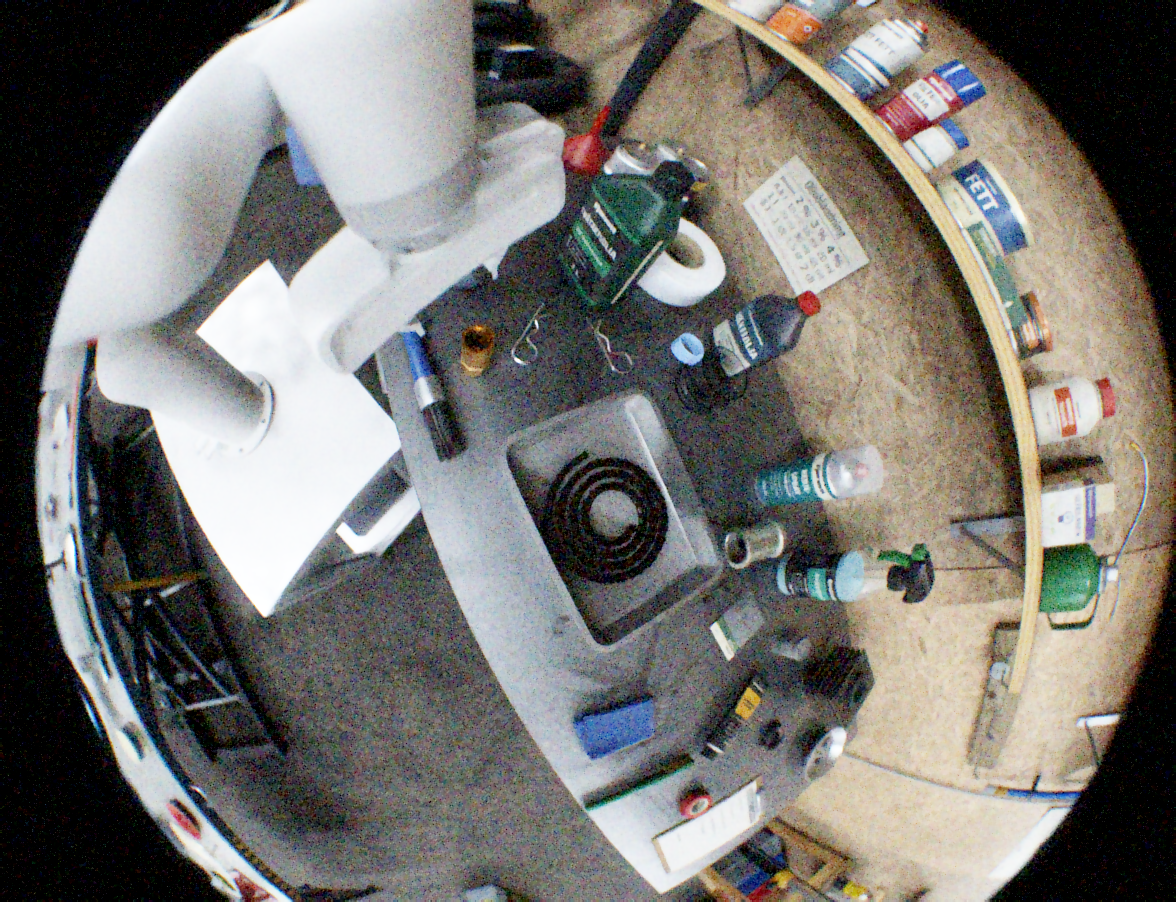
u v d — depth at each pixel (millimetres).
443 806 953
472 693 1111
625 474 457
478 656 1146
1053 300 147
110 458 473
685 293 510
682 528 487
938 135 116
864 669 476
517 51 479
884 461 477
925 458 407
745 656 507
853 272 410
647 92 523
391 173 91
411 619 1082
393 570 1087
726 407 552
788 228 463
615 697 425
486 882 887
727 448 541
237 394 275
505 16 445
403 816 870
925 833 338
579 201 515
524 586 408
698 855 418
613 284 425
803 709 545
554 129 160
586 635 381
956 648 380
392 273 153
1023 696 223
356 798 813
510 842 1002
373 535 954
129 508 546
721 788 461
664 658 458
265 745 681
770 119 370
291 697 826
